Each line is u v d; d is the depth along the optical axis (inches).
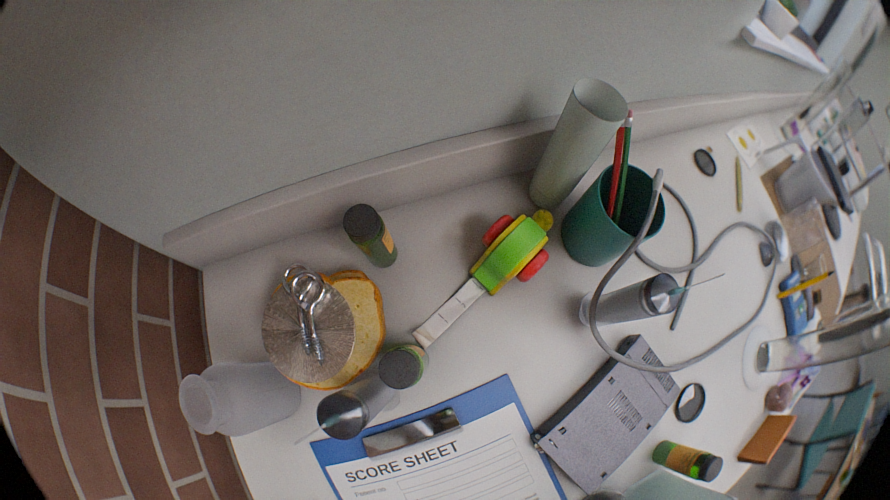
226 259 12.75
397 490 8.69
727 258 12.40
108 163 5.50
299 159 9.78
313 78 7.08
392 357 7.70
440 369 11.01
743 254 12.43
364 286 10.60
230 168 8.71
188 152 7.20
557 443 8.67
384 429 9.87
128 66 3.81
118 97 4.22
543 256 10.84
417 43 7.19
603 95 8.93
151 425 6.16
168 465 5.68
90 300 5.59
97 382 4.42
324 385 9.15
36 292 2.69
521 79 9.59
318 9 5.35
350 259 12.84
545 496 8.36
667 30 8.24
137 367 7.02
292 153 9.38
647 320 11.45
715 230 13.13
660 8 7.17
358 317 10.16
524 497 8.42
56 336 3.16
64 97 2.76
